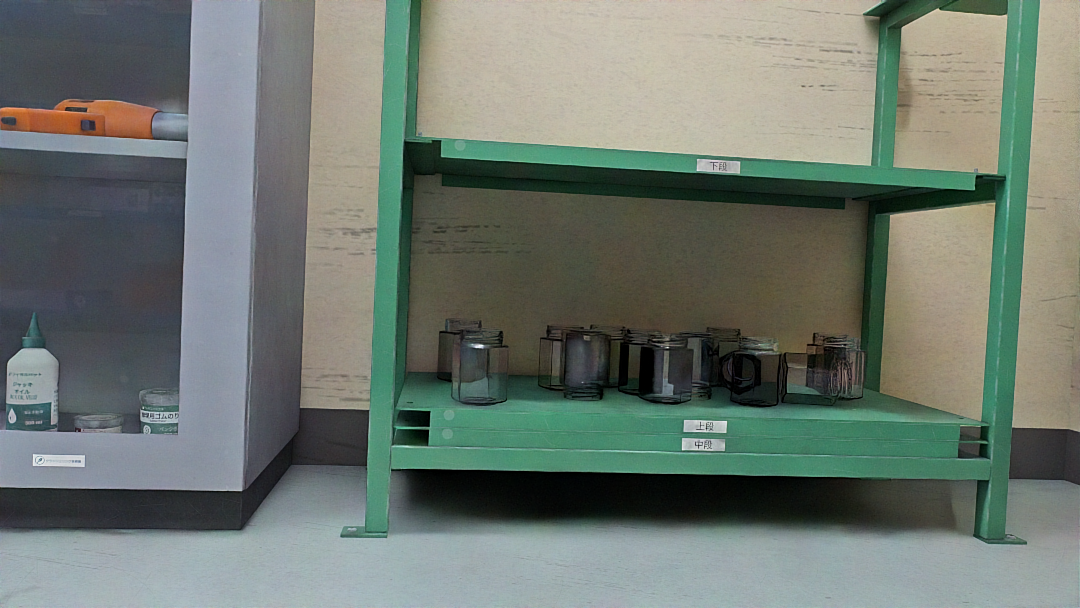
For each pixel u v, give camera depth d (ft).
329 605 2.890
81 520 3.567
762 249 5.145
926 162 5.244
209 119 3.438
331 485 4.452
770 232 5.147
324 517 3.886
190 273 3.453
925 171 3.883
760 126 5.114
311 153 4.820
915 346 5.282
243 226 3.469
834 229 5.193
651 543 3.731
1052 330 5.384
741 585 3.265
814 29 5.130
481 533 3.759
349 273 4.870
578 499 4.405
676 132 5.057
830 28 5.141
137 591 2.932
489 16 4.905
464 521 3.926
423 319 4.928
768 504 4.483
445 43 4.882
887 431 3.908
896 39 5.095
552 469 3.722
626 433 3.767
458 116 4.906
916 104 5.222
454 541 3.631
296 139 4.385
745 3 5.075
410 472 4.814
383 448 3.634
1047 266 5.363
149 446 3.460
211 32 3.426
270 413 4.012
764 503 4.500
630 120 5.022
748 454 3.824
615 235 5.039
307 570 3.208
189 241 3.447
